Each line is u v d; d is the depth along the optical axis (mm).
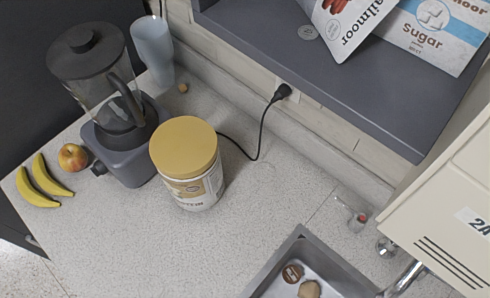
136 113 594
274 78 764
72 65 531
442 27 311
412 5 316
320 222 779
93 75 527
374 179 728
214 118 934
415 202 297
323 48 359
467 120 238
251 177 838
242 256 738
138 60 1018
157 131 651
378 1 305
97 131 713
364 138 691
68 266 720
